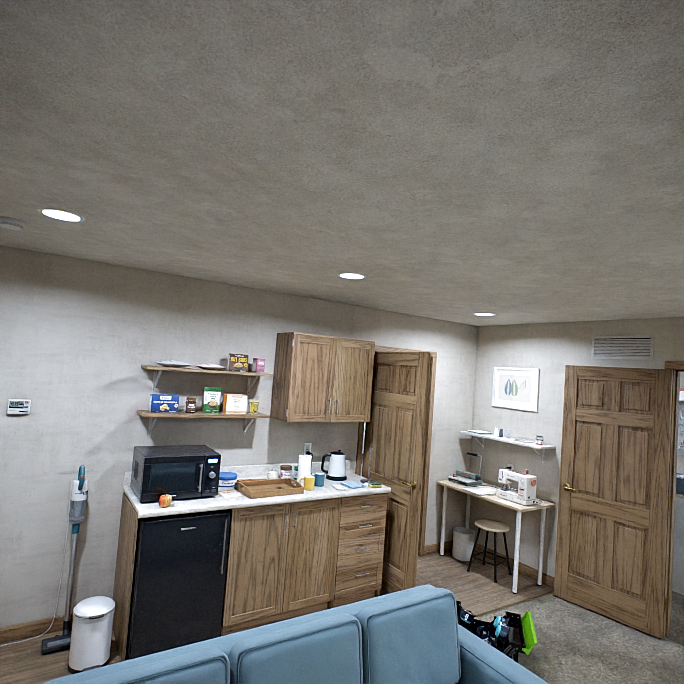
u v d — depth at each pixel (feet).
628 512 12.202
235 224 6.800
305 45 2.901
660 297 9.686
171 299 11.303
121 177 5.313
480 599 12.885
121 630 9.406
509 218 5.691
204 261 9.535
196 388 11.629
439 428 16.202
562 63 2.889
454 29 2.675
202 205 6.070
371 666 6.206
